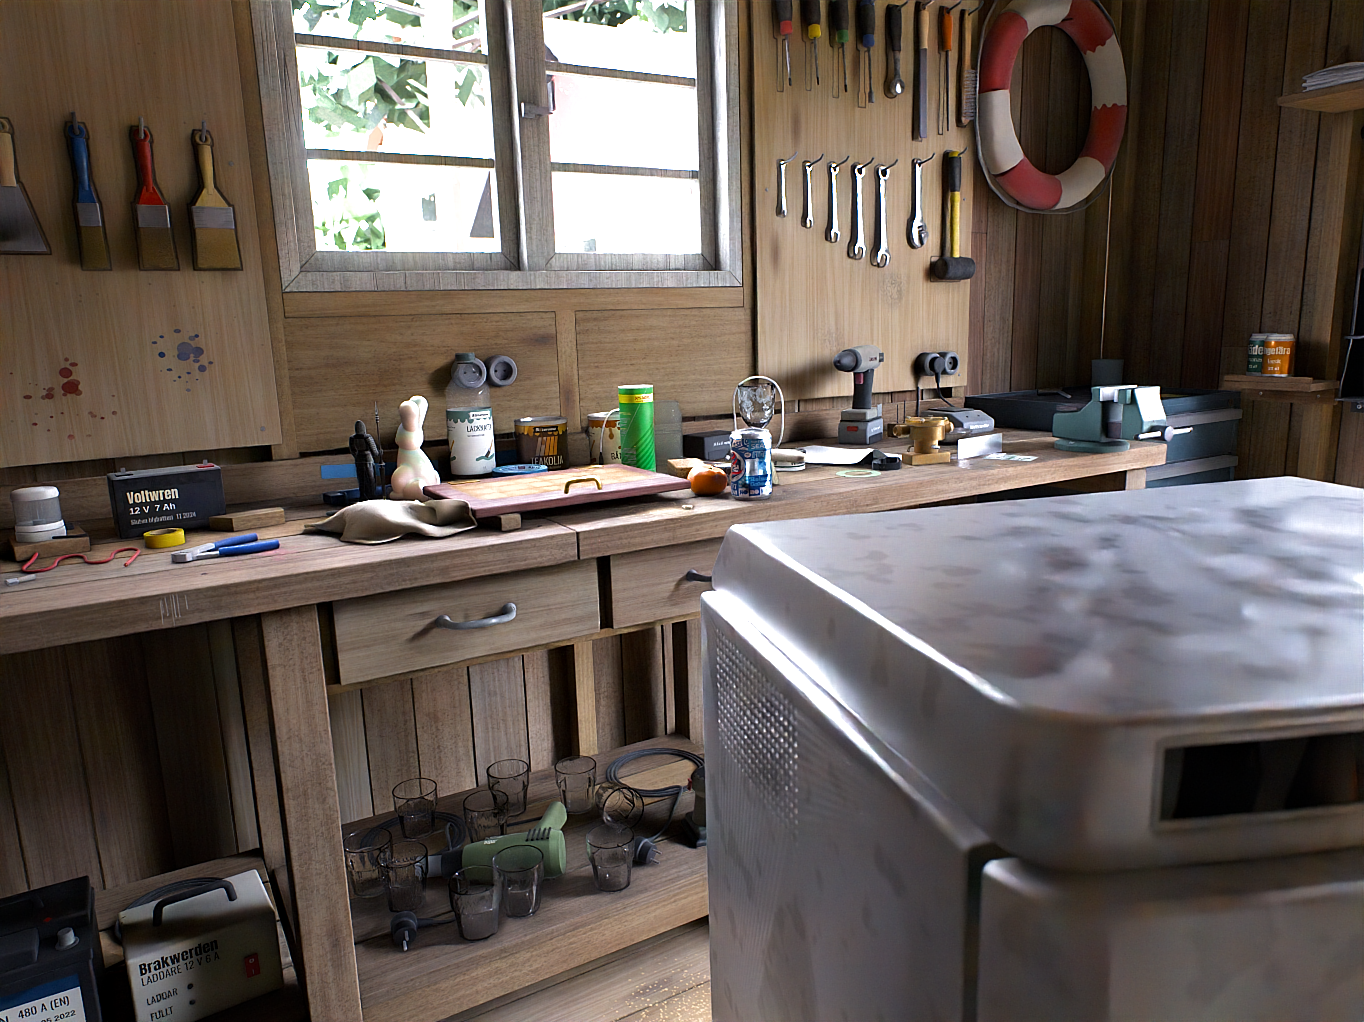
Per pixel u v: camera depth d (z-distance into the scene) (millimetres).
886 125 2334
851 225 2329
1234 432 2544
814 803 783
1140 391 1941
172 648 1771
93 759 1735
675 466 1816
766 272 2226
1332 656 578
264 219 1692
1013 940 519
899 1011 658
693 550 1570
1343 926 505
